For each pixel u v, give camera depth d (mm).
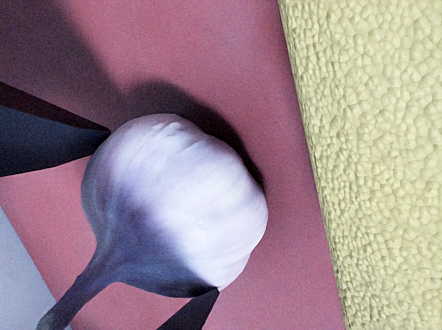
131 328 263
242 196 145
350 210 83
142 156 143
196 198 139
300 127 147
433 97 66
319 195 90
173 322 126
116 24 178
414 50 65
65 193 250
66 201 253
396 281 81
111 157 147
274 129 153
